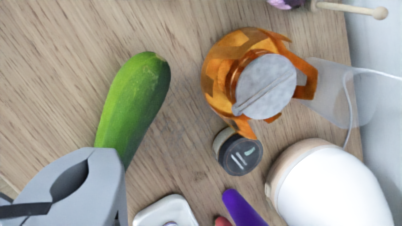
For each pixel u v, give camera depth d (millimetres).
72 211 176
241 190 432
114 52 292
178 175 380
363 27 384
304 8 333
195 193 403
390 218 337
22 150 297
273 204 425
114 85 271
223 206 432
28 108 284
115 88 269
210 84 304
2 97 272
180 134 357
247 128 338
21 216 170
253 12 328
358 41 406
